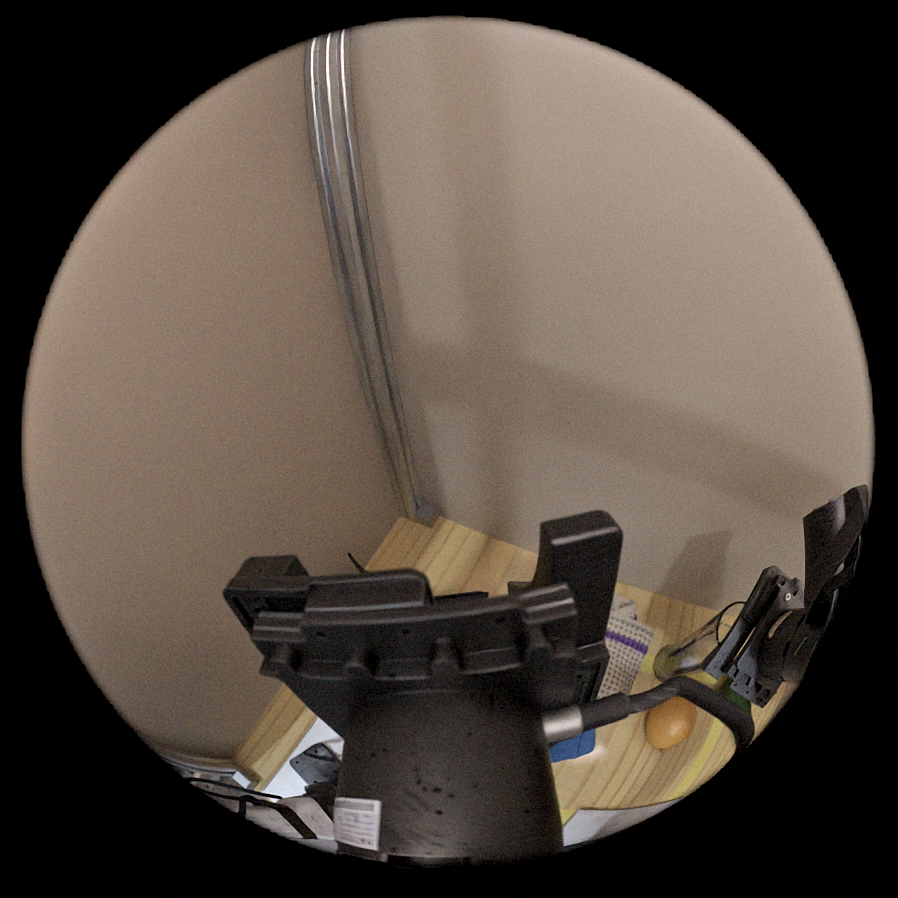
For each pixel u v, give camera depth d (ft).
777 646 0.370
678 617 1.351
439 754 0.167
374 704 0.220
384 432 1.468
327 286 0.962
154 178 0.330
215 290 0.635
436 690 0.221
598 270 0.705
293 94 0.481
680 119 0.318
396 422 1.450
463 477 1.558
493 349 1.022
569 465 1.193
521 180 0.631
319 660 0.233
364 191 0.807
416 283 0.979
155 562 0.639
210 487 0.789
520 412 1.141
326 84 0.475
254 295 0.744
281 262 0.777
